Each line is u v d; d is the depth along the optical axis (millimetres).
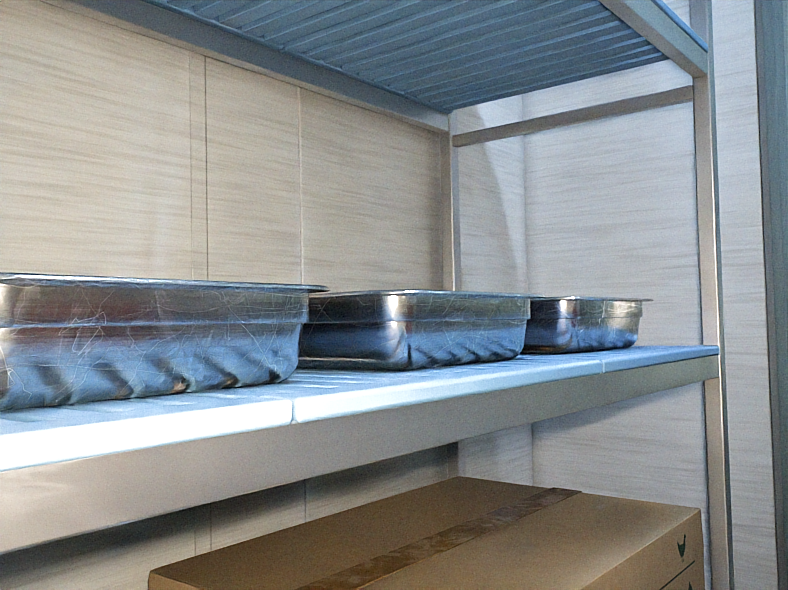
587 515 987
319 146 1103
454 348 650
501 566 787
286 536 919
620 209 1471
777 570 1290
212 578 770
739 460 1328
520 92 1199
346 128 1152
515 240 1559
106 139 832
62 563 773
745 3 1335
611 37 978
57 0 762
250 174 995
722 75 1357
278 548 870
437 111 1287
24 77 763
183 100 916
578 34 967
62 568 773
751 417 1317
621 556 813
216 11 868
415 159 1291
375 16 895
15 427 297
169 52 903
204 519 915
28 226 760
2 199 741
